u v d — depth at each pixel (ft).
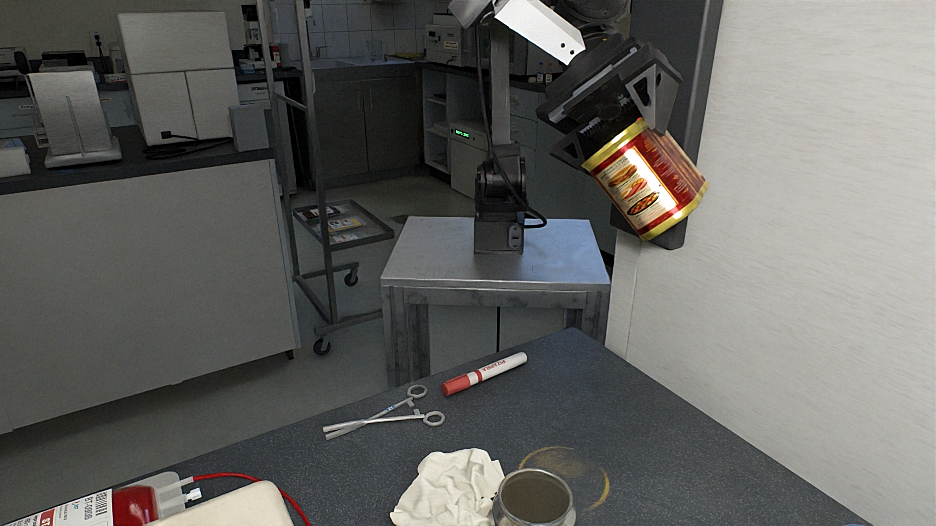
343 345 8.289
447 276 3.489
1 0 11.783
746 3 2.162
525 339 8.408
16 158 5.499
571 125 1.808
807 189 2.119
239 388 7.396
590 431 2.276
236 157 6.328
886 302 1.974
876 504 2.156
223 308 6.888
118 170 5.799
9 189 5.402
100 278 6.094
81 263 5.954
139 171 5.897
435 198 14.221
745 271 2.414
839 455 2.238
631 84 1.546
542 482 1.591
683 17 2.289
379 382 7.495
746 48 2.200
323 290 9.832
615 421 2.328
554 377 2.597
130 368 6.582
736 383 2.576
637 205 1.543
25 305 5.831
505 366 2.609
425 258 3.728
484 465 2.012
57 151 5.844
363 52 15.875
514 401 2.446
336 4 15.083
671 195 1.505
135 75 6.198
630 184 1.533
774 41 2.104
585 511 1.925
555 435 2.257
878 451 2.107
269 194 6.688
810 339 2.236
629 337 3.105
